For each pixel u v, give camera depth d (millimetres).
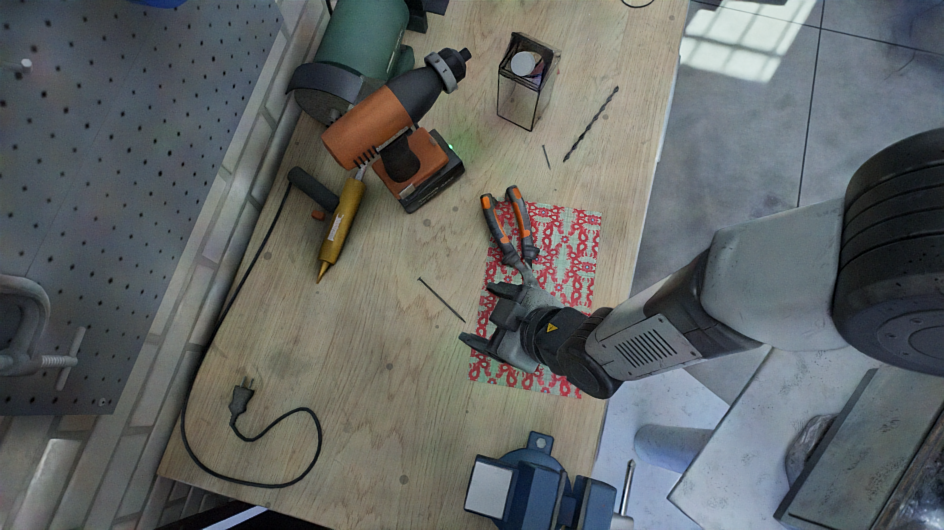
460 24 964
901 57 1924
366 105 623
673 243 1749
